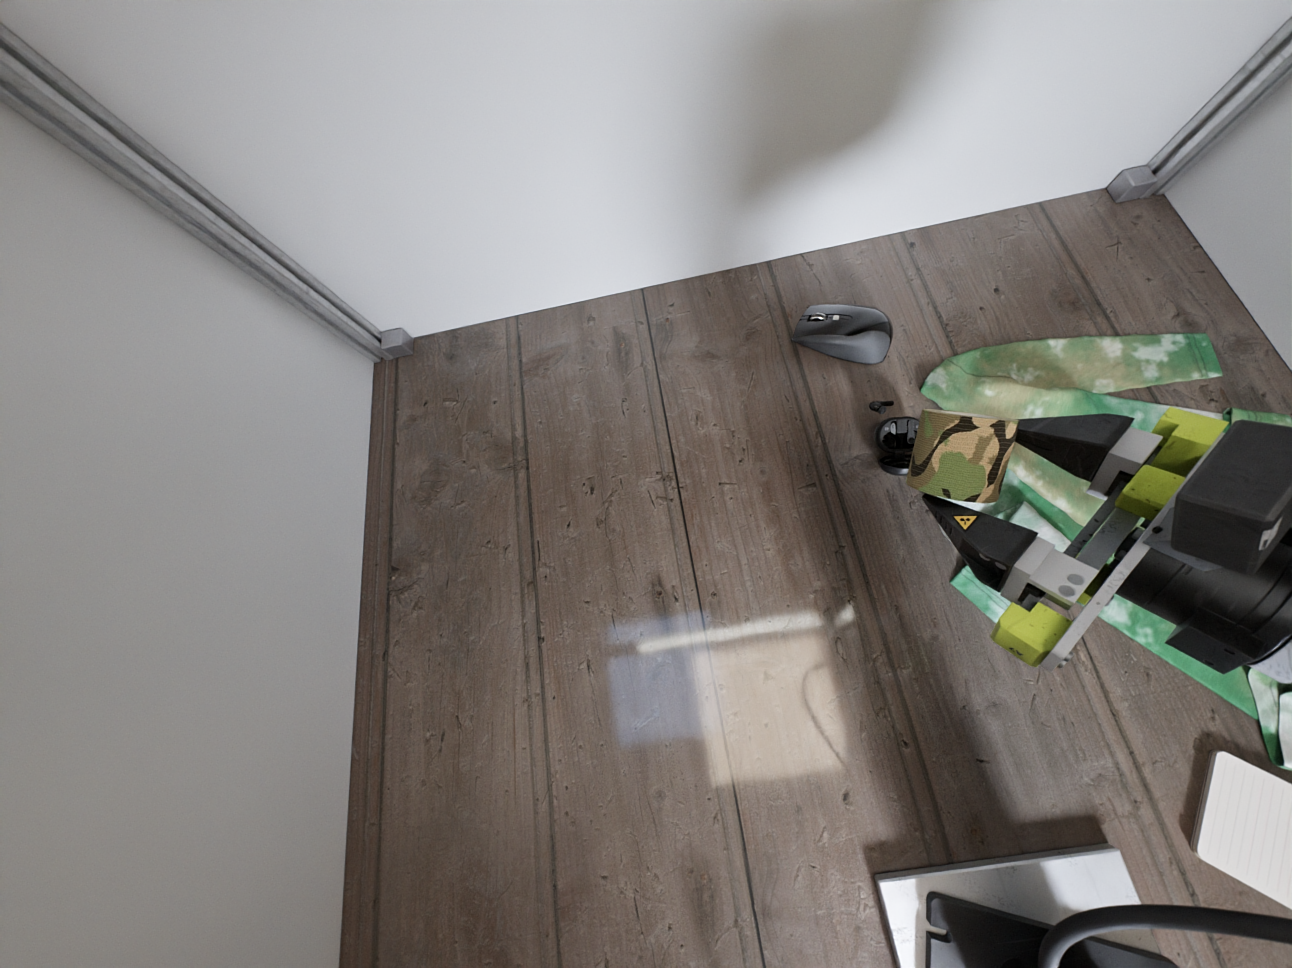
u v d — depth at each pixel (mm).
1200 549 175
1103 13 380
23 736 255
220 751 350
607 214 488
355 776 459
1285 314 470
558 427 556
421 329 613
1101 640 420
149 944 290
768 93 397
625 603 481
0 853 240
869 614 450
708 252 565
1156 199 558
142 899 290
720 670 450
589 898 404
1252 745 383
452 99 362
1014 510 459
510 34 329
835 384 531
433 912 415
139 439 336
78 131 317
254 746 375
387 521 543
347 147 383
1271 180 461
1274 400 468
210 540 371
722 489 507
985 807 391
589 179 447
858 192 515
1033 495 464
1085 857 364
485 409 576
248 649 385
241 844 352
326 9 301
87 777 277
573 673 465
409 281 531
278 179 398
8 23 283
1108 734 397
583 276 569
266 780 379
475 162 413
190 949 309
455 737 459
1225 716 391
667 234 528
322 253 476
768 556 478
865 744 416
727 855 402
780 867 395
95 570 298
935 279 559
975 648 430
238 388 420
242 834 354
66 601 282
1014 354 514
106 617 299
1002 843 382
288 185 404
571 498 525
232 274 436
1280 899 346
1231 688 395
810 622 454
